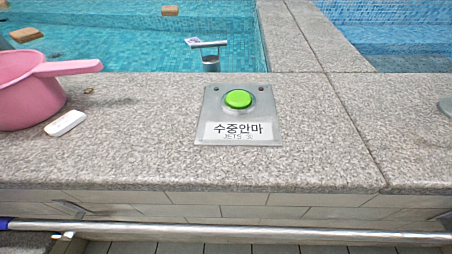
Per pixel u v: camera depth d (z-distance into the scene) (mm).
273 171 270
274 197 350
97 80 433
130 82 426
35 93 310
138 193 347
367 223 481
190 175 266
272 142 301
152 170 272
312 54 513
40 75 302
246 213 432
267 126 324
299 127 328
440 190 262
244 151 294
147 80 431
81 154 292
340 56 504
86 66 307
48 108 337
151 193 345
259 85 408
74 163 281
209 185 263
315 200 358
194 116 349
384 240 376
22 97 296
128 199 373
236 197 353
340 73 447
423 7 1449
